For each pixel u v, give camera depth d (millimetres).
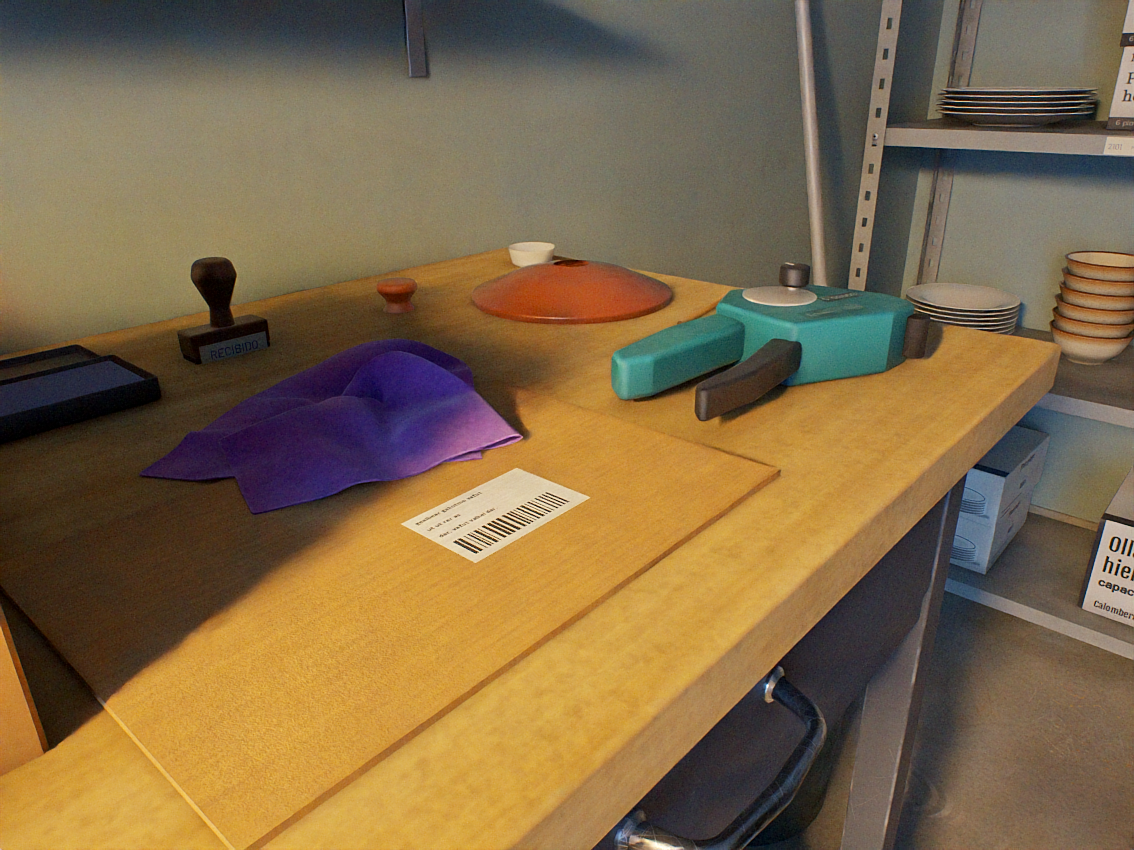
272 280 787
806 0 1297
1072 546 1824
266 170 755
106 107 646
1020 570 1739
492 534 365
